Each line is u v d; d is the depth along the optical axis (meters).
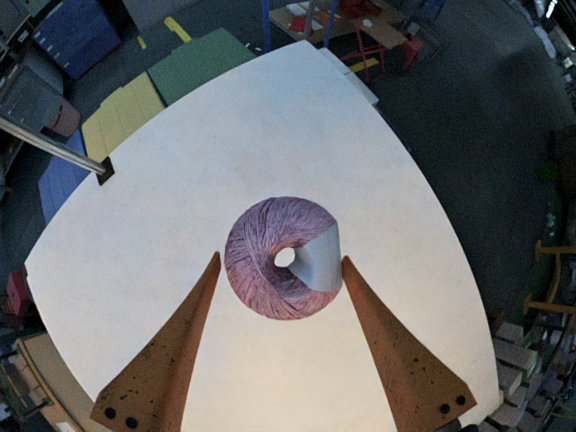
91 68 1.387
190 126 0.476
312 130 0.493
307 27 1.119
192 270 0.437
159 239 0.439
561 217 1.637
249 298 0.126
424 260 0.472
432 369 0.058
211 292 0.118
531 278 1.424
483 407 0.409
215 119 0.482
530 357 0.623
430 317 0.455
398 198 0.486
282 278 0.140
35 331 0.921
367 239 0.469
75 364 0.356
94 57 1.280
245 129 0.483
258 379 0.412
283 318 0.135
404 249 0.472
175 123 0.475
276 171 0.475
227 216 0.456
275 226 0.128
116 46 1.416
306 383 0.417
